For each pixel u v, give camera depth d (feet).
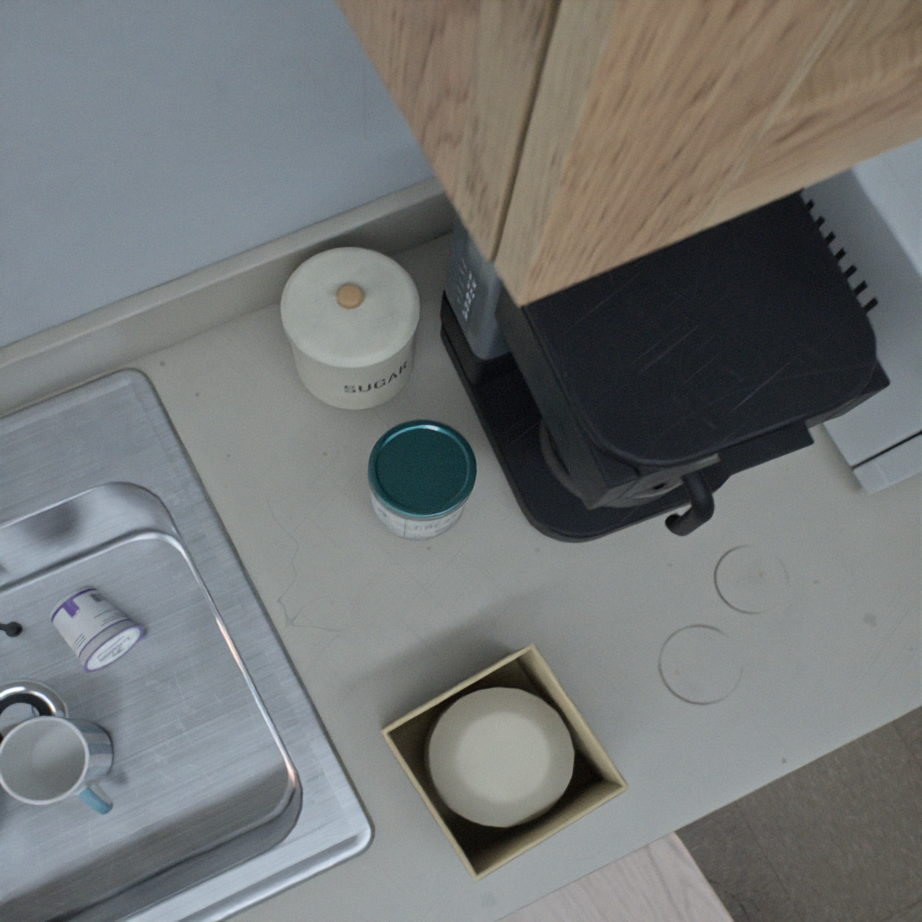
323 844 3.071
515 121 0.954
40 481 3.259
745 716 3.225
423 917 3.049
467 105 1.050
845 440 3.316
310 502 3.298
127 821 3.588
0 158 2.244
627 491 2.470
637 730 3.198
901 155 2.679
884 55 1.044
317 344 2.920
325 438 3.346
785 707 3.238
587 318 2.325
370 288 2.953
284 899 3.040
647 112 0.882
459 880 3.077
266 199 2.900
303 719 3.142
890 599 3.330
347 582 3.250
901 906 5.995
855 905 5.982
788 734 3.220
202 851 3.574
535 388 2.543
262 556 3.253
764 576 3.324
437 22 1.018
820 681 3.261
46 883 3.532
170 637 3.730
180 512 3.262
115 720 3.658
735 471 2.288
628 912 4.040
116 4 1.975
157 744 3.648
